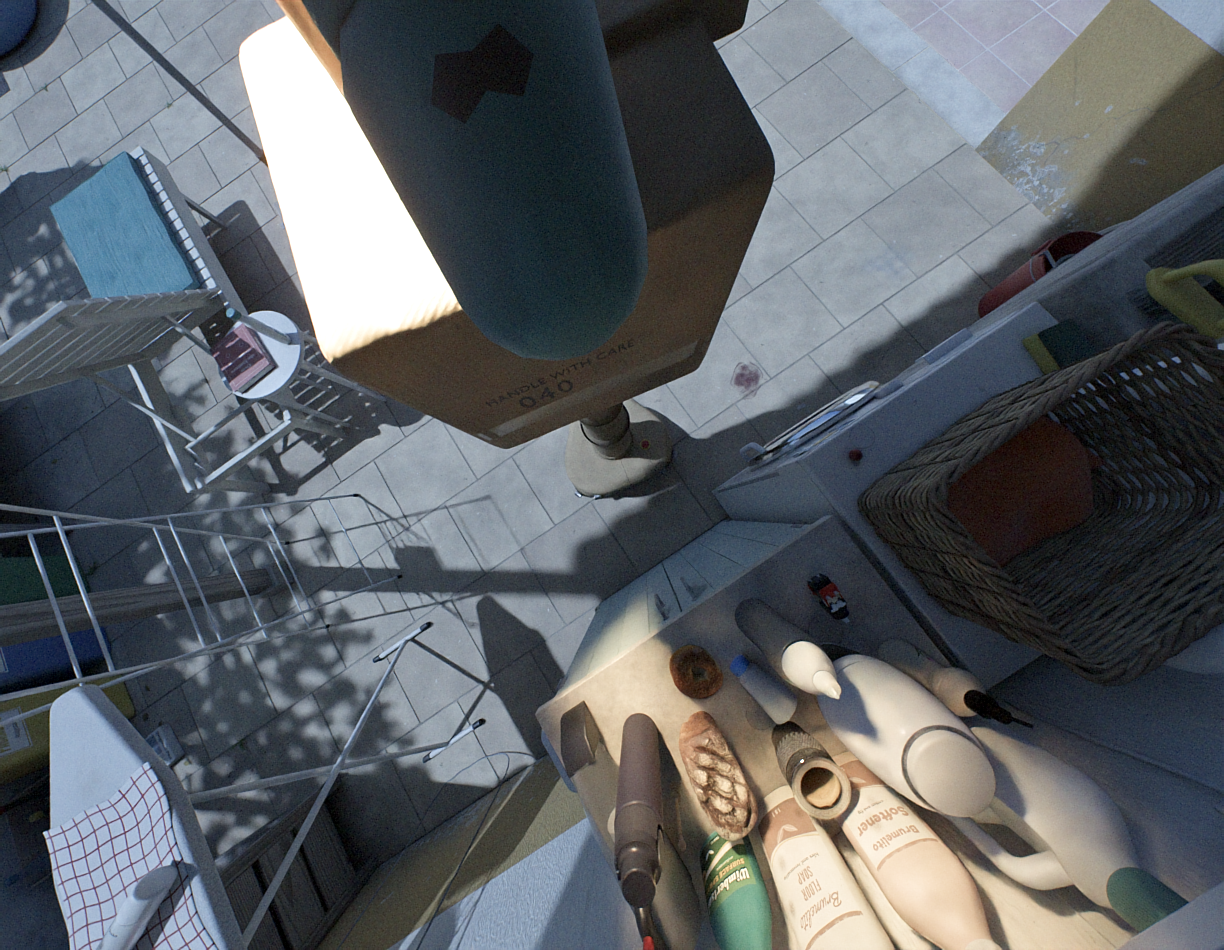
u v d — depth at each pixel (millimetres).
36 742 1360
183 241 1542
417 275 213
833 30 1662
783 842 480
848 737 420
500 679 1467
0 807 1317
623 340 312
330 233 223
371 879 1365
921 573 556
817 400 1467
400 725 1489
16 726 1344
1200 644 388
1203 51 1011
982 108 1541
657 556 1460
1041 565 557
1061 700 525
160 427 1452
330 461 1676
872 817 447
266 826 1398
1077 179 1336
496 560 1530
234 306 1509
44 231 2046
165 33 2136
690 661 568
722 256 250
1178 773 387
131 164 1573
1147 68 1096
